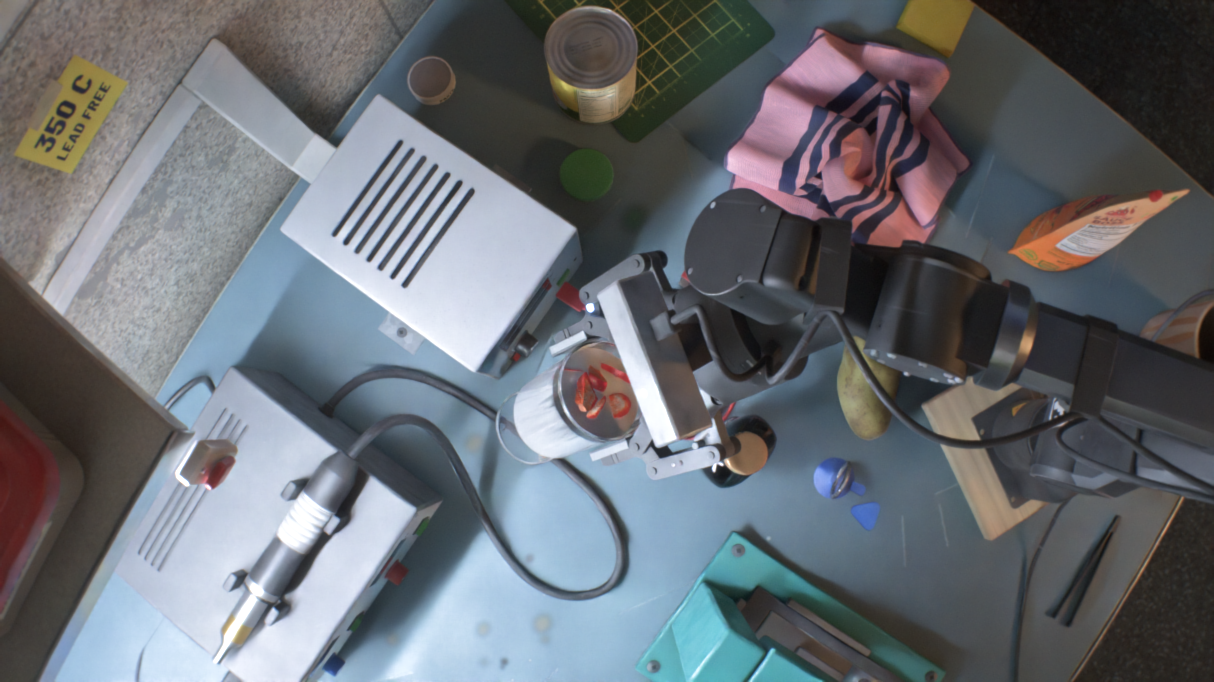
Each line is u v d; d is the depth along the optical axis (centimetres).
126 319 78.3
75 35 50.7
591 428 66.4
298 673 73.1
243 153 80.8
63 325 45.4
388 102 74.6
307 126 85.4
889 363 50.4
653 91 89.6
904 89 85.8
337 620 73.5
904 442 87.1
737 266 49.0
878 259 50.6
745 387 57.2
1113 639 159.2
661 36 90.1
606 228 88.8
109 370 44.9
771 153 86.4
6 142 50.3
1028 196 89.1
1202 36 169.4
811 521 86.5
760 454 73.1
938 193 86.9
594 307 65.2
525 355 82.0
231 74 67.7
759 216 49.0
